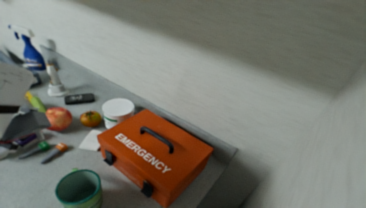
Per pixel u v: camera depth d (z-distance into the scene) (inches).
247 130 22.68
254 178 26.01
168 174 19.50
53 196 20.55
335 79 15.39
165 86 26.66
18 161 23.16
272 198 14.26
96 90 36.31
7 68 10.64
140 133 23.29
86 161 24.32
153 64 25.82
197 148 22.67
